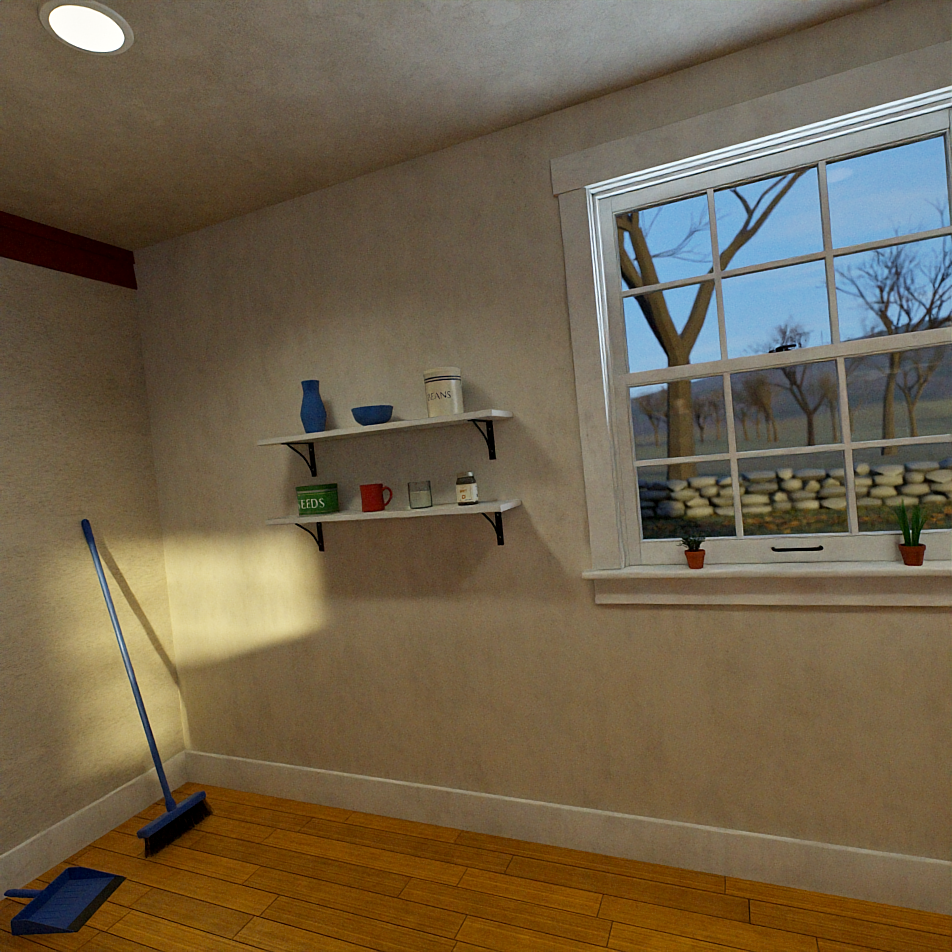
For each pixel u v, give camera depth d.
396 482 2.230
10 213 2.243
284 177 2.171
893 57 1.543
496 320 2.037
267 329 2.428
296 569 2.441
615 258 1.953
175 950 1.745
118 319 2.624
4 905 2.012
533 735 2.072
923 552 1.577
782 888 1.759
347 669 2.368
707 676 1.834
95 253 2.547
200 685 2.695
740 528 1.816
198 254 2.551
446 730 2.207
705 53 1.699
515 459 2.039
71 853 2.258
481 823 2.154
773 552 1.782
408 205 2.144
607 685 1.958
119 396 2.600
